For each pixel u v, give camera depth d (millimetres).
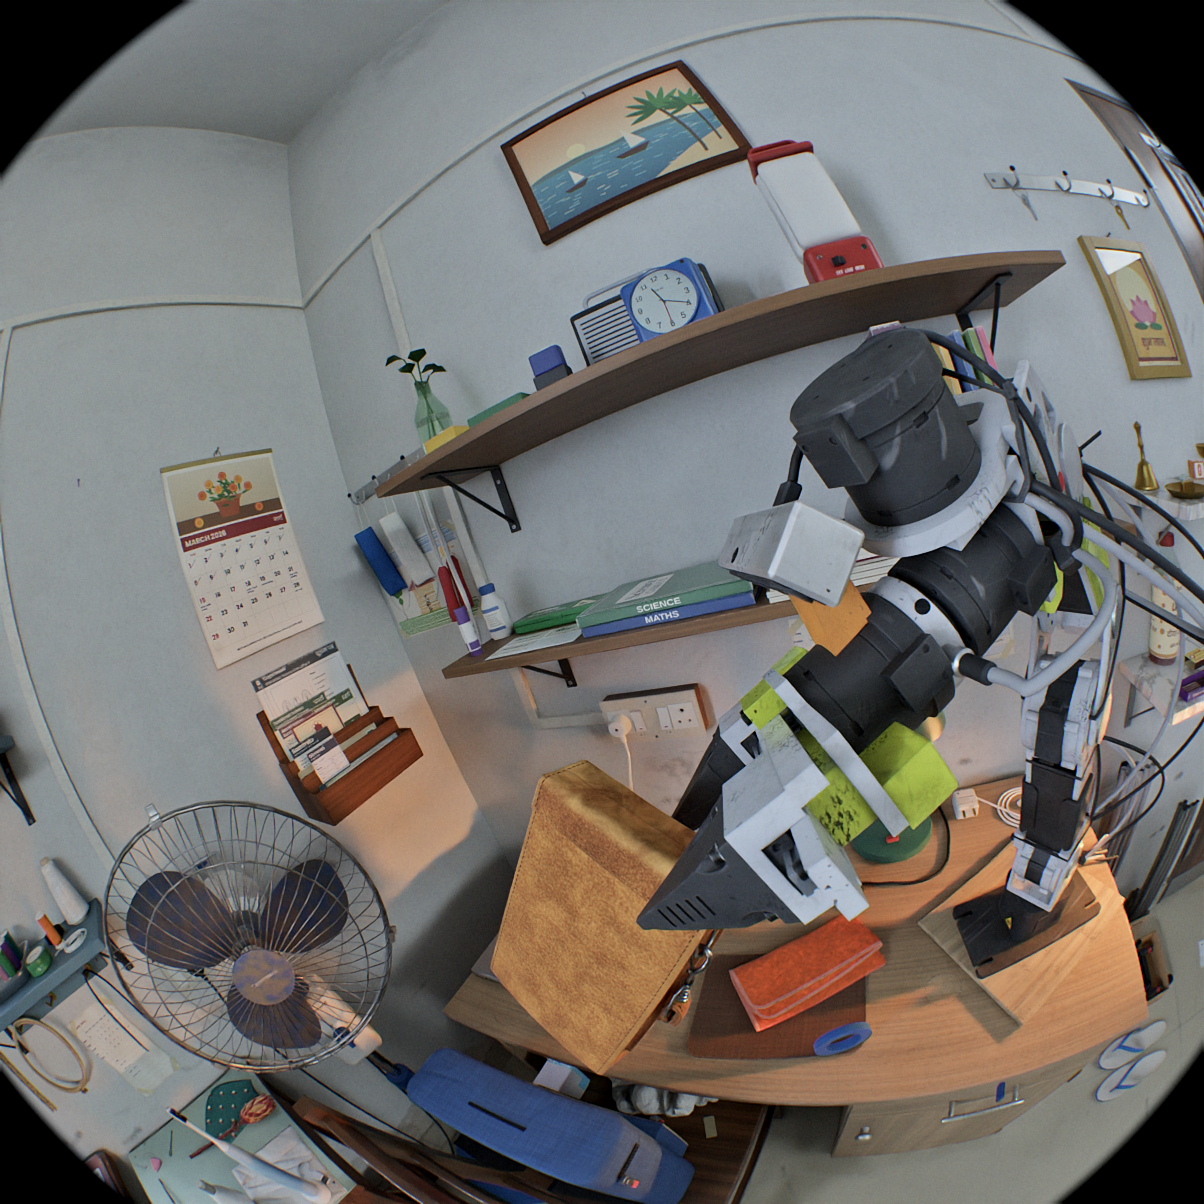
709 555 724
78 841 349
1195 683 255
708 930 174
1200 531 269
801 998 410
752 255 525
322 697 872
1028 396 116
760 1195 383
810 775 107
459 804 1155
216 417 711
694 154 472
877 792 109
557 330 691
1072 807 230
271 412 838
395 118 600
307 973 648
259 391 806
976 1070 196
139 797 487
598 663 881
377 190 702
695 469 687
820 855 86
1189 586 63
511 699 1009
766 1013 408
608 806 209
